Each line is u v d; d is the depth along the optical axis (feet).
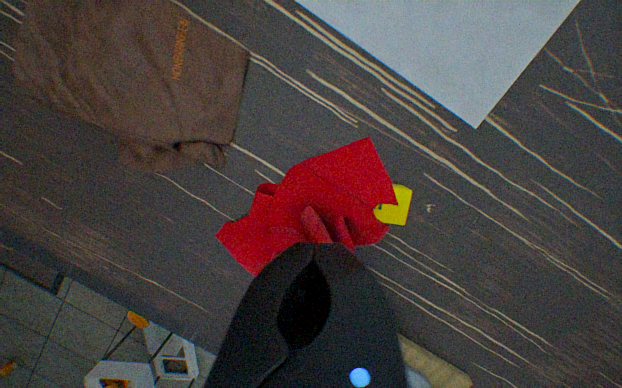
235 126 0.934
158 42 0.813
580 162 0.888
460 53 0.818
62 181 1.045
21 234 1.133
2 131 1.001
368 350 0.285
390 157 0.928
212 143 0.933
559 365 1.136
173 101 0.878
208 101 0.893
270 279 0.393
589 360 1.118
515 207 0.949
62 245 1.135
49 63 0.866
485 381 1.190
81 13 0.799
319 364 0.273
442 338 1.138
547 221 0.955
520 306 1.065
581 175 0.900
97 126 0.969
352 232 0.935
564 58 0.804
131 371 3.174
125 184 1.030
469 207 0.960
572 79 0.819
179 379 4.427
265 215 0.988
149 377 3.286
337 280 0.388
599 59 0.798
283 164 0.962
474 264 1.025
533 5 0.770
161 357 4.343
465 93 0.850
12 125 0.991
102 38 0.798
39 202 1.081
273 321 0.321
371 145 0.911
